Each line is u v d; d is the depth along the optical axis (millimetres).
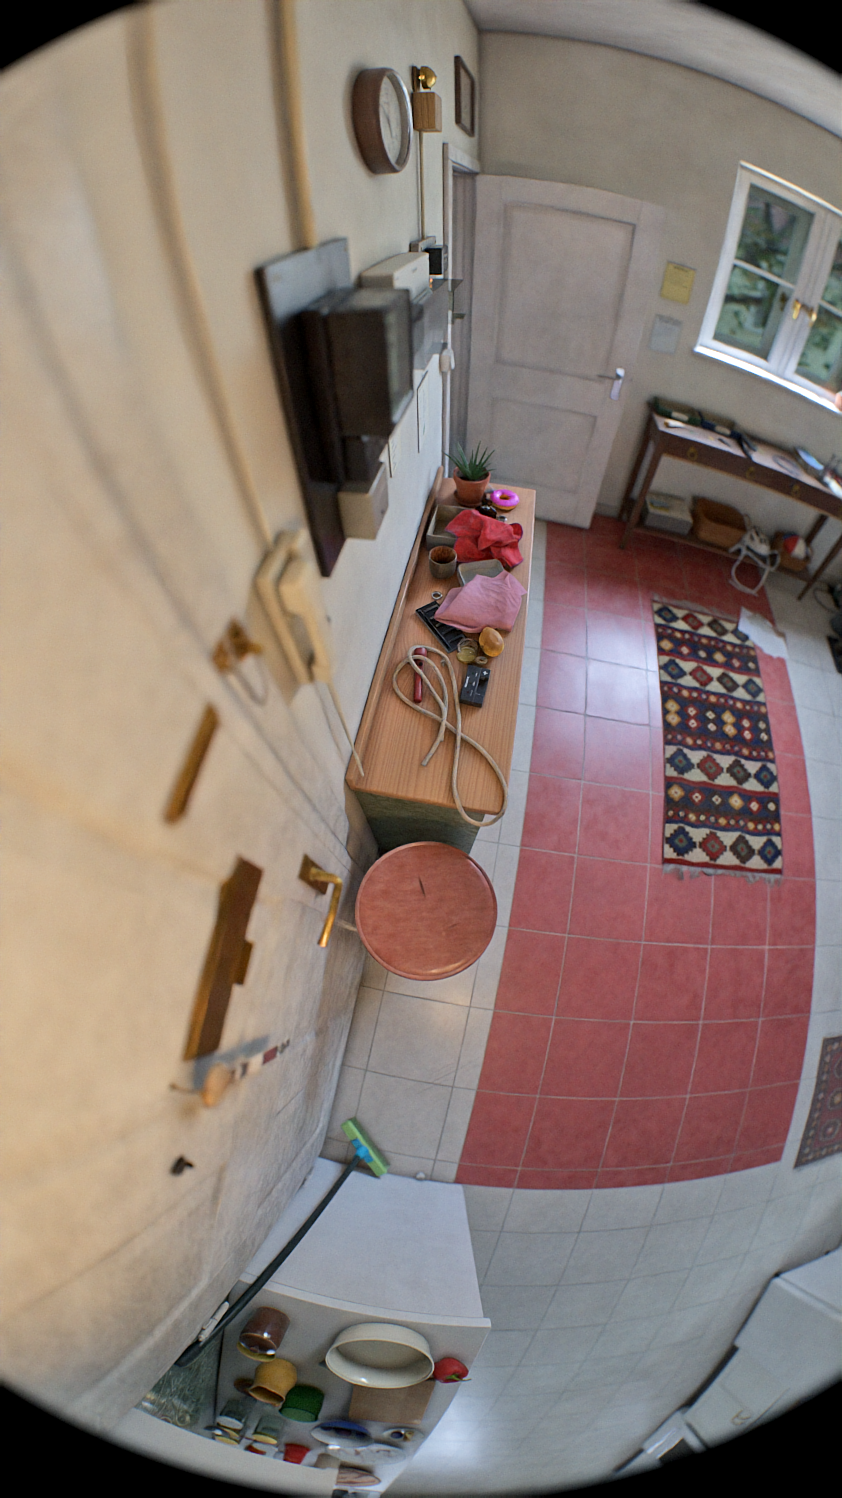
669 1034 1471
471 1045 1513
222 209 214
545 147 890
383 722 1206
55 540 193
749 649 2294
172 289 224
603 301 1465
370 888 1075
